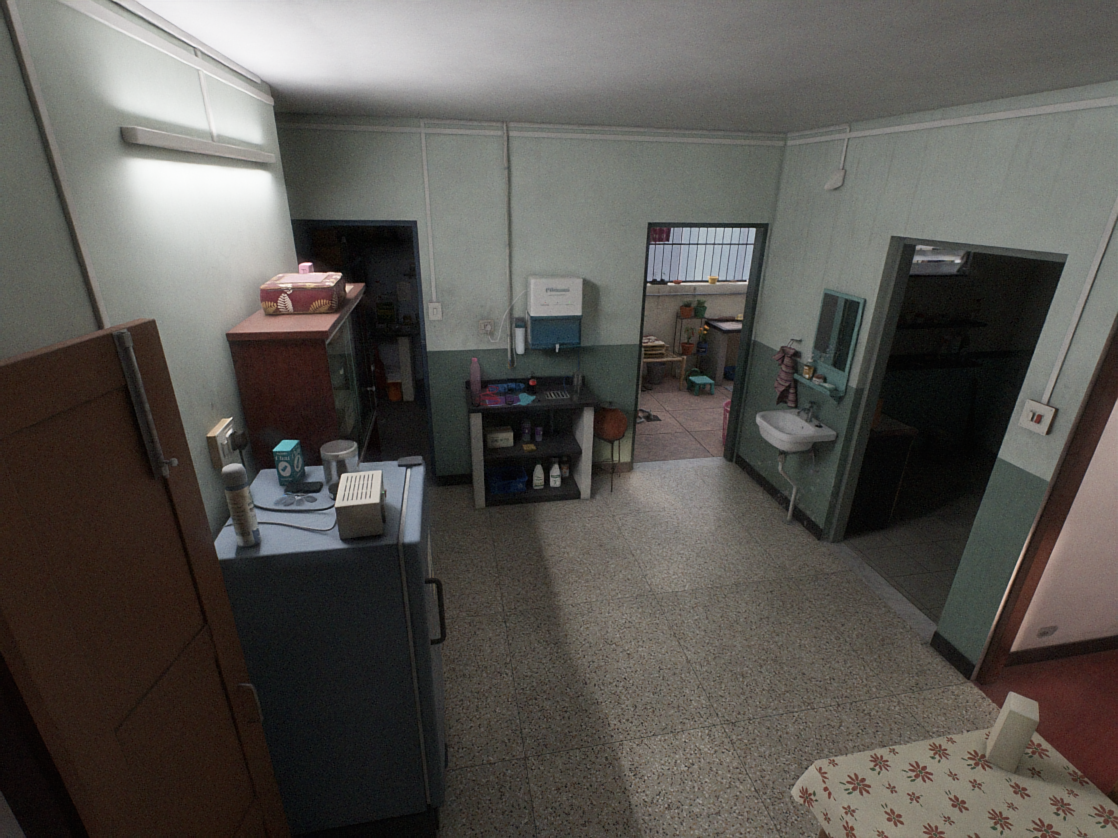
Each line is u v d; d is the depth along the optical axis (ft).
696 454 17.306
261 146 7.668
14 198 3.184
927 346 16.488
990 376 17.364
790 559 12.404
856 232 11.350
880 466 12.810
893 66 6.348
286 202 8.733
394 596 5.427
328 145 11.706
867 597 11.273
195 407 5.256
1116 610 9.696
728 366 24.777
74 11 3.819
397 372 21.701
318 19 4.960
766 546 12.847
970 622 9.301
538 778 7.689
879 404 12.514
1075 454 7.662
